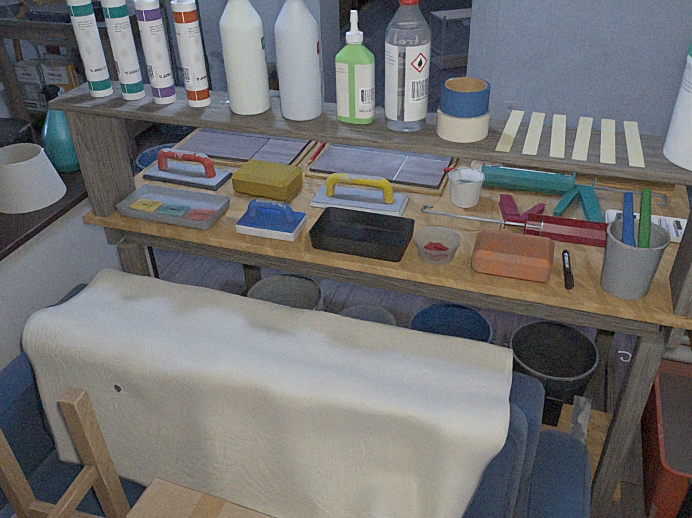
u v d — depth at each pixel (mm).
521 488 1264
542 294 1300
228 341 1284
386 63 1195
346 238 1485
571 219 1430
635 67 3128
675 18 2957
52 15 3403
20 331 1693
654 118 3230
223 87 3945
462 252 1433
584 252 1421
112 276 1522
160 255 2980
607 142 1185
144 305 1433
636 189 1629
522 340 2152
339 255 1435
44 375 1378
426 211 1521
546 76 3287
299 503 1214
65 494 1083
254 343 1297
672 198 1609
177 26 1295
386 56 1188
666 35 3008
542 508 1179
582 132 1225
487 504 1163
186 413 1283
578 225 1450
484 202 1616
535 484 1230
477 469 1093
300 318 1388
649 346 1306
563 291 1307
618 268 1247
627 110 3251
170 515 1123
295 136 1278
